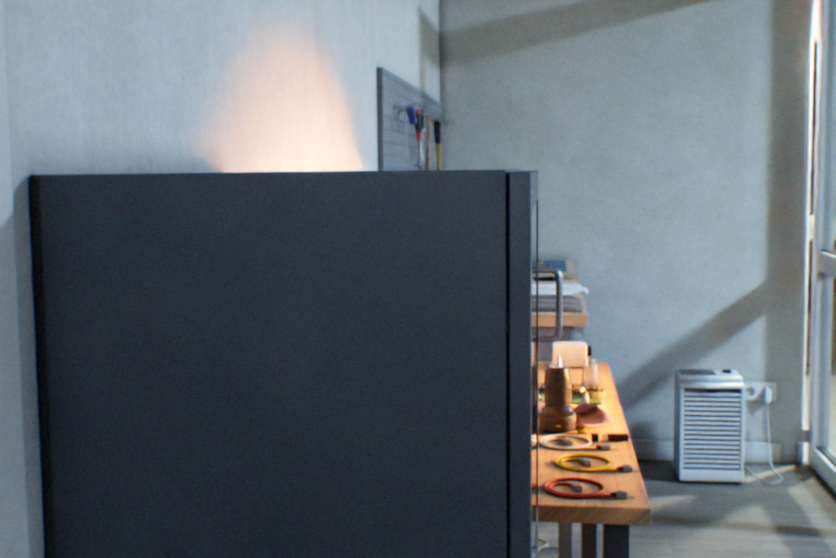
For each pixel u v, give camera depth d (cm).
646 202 462.5
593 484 175.6
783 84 450.7
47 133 103.2
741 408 430.1
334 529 98.5
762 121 453.2
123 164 121.6
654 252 464.0
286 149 196.7
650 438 471.8
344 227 95.8
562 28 460.1
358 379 96.9
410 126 358.2
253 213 96.7
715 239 460.2
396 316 95.9
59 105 105.7
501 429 95.7
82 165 110.9
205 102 150.4
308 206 96.0
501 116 466.9
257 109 177.2
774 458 464.4
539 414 223.2
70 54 108.1
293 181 96.0
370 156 288.6
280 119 192.3
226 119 160.2
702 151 457.5
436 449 96.6
